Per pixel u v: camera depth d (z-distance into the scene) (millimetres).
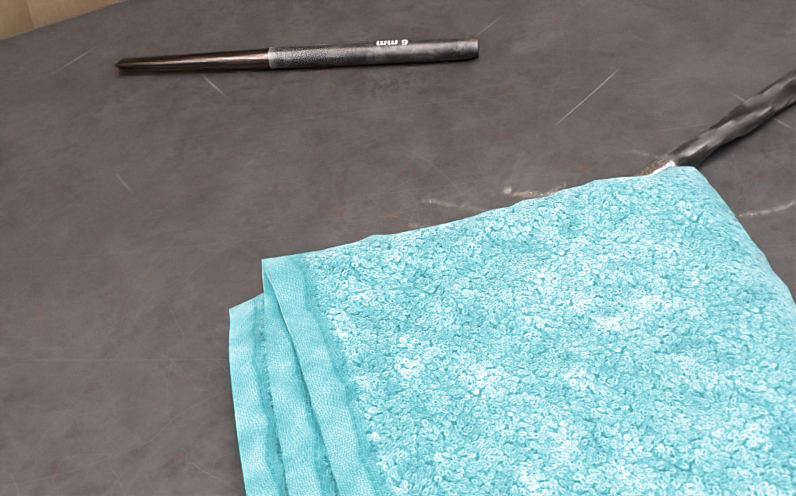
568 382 330
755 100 447
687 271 356
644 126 459
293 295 364
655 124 459
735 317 341
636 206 375
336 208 444
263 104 497
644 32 503
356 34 527
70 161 483
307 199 450
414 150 464
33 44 550
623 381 328
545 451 315
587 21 514
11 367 404
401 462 317
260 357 363
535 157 453
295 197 452
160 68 517
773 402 318
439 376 337
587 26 511
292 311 362
